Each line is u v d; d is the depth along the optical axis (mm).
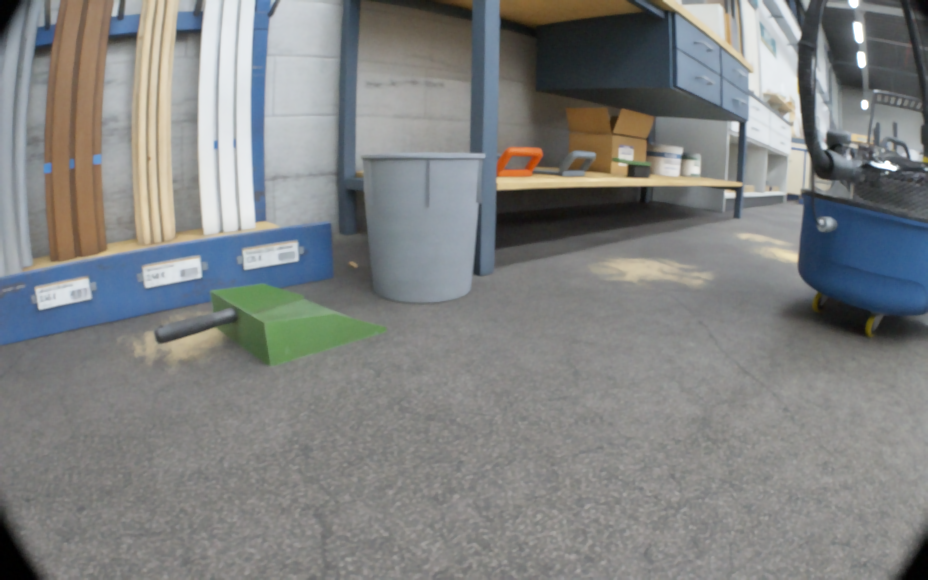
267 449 420
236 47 1097
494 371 614
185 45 1075
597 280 1051
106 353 577
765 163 3302
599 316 822
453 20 1689
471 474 407
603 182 1323
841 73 14733
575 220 1945
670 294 954
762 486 353
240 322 636
